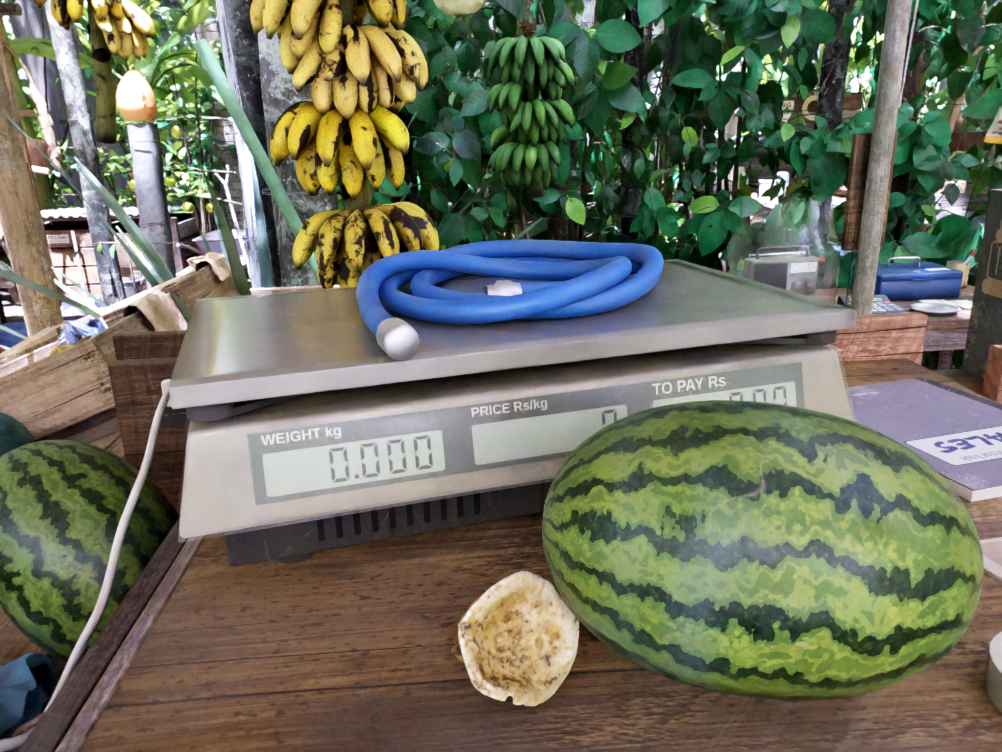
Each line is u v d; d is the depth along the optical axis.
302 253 0.945
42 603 0.630
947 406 0.704
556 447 0.494
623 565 0.330
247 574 0.491
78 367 1.378
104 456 0.693
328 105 0.893
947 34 3.315
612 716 0.365
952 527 0.324
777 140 3.199
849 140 3.070
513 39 1.984
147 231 3.073
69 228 7.133
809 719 0.361
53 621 0.633
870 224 2.100
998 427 0.655
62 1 1.433
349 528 0.488
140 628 0.443
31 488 0.642
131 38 1.501
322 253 0.925
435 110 3.090
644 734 0.354
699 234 3.188
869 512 0.315
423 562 0.498
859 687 0.330
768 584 0.310
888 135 2.028
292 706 0.378
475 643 0.358
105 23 1.436
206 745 0.356
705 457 0.332
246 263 5.066
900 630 0.313
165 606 0.462
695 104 3.382
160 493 0.719
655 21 2.932
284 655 0.414
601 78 3.033
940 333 2.349
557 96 2.062
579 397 0.496
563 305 0.515
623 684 0.385
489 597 0.359
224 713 0.375
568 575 0.352
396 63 0.871
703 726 0.358
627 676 0.391
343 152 0.913
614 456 0.350
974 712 0.363
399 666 0.403
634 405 0.507
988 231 1.056
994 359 0.752
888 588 0.309
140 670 0.408
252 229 3.103
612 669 0.396
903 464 0.334
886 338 0.877
